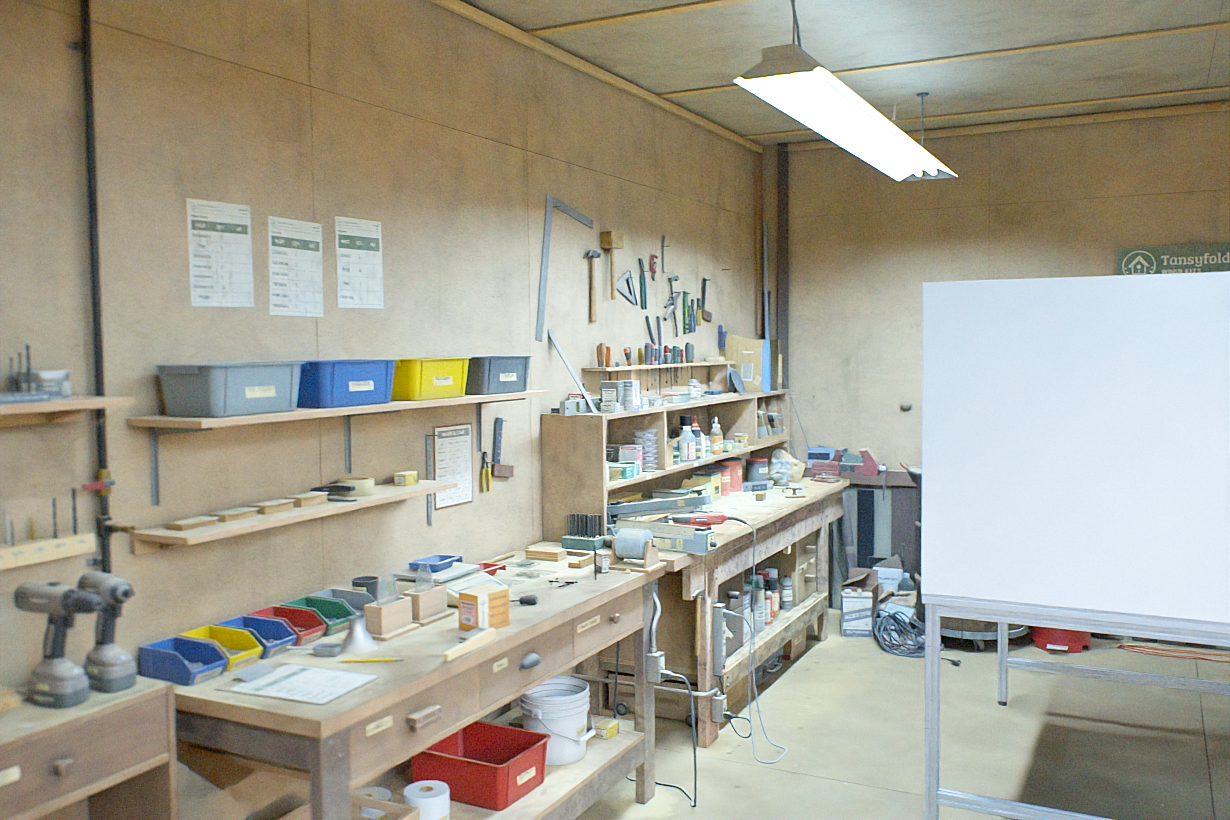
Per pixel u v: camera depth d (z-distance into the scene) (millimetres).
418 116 3617
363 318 3384
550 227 4403
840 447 6578
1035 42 4428
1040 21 4136
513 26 4082
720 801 3884
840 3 3890
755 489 5774
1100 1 3899
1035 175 5987
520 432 4231
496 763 3511
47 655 2251
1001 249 6090
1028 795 3908
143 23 2636
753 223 6620
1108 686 5123
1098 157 5837
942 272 6245
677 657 4584
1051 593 3215
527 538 4292
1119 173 5795
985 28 4221
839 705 4895
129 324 2614
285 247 3074
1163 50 4572
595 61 4653
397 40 3512
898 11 3992
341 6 3270
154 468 2682
